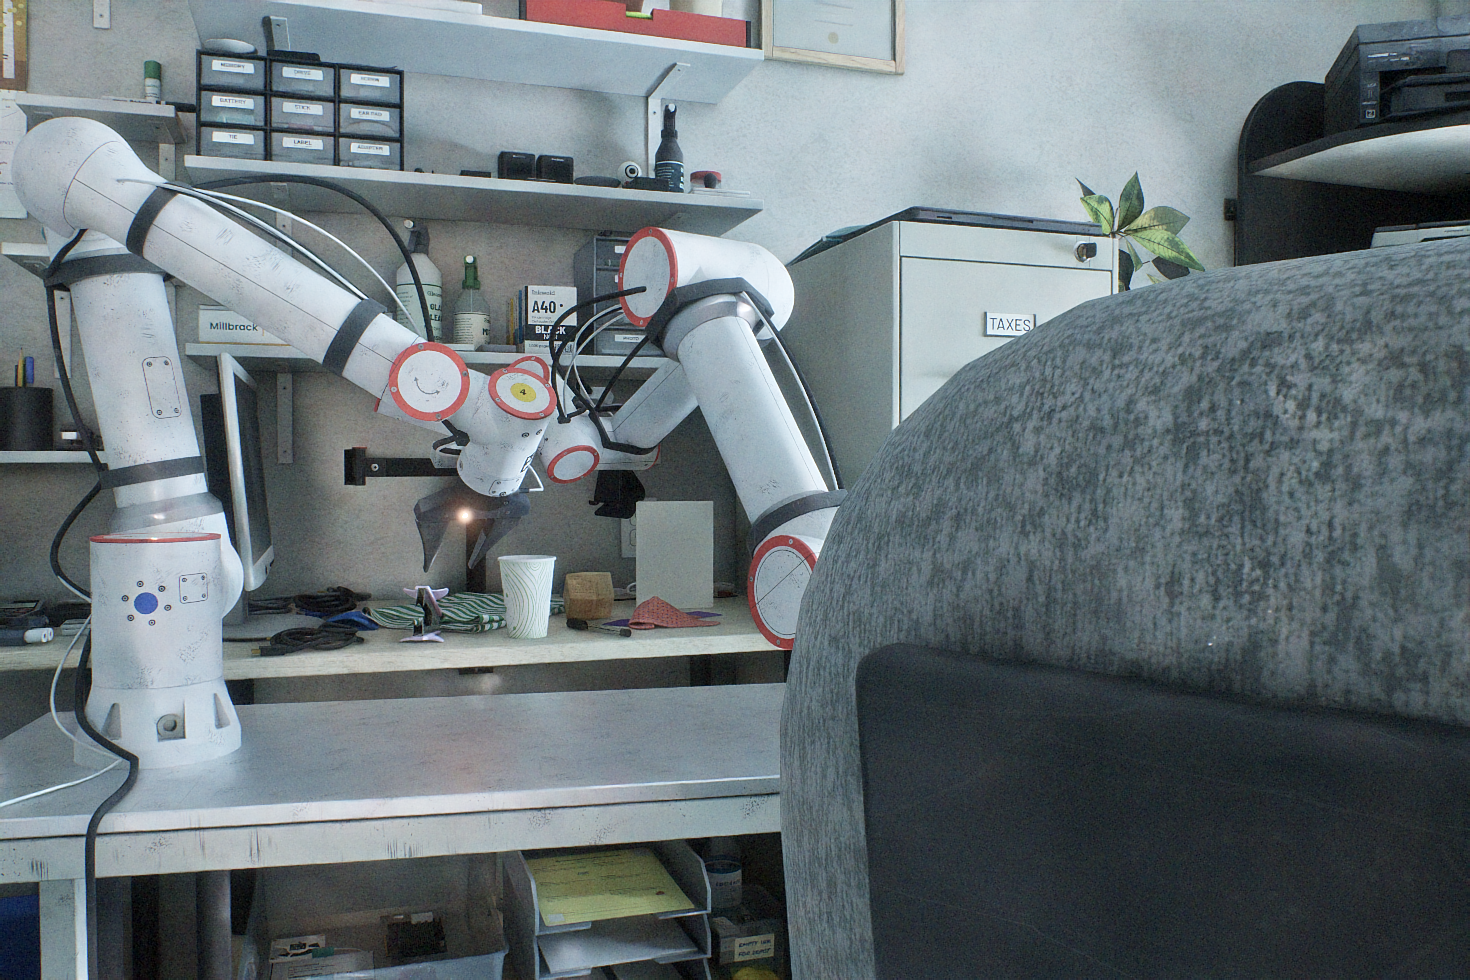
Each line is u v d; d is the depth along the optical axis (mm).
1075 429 124
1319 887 95
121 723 1060
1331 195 2643
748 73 2064
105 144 1086
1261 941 99
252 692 1905
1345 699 100
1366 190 2678
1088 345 127
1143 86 2567
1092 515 120
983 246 1655
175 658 1082
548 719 1273
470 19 1832
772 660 2062
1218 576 109
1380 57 2262
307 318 1126
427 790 992
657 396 1613
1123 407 120
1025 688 116
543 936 1718
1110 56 2537
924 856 128
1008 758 117
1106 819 109
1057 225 1704
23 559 1868
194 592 1096
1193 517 111
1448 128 2205
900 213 1652
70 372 1881
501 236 2111
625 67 2032
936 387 1634
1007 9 2449
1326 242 2641
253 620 1632
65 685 1891
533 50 1948
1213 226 2636
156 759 1060
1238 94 2654
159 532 1199
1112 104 2540
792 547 1160
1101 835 110
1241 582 107
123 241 1097
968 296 1648
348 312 1141
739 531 2227
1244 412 109
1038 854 116
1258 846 98
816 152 2311
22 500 1866
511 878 1794
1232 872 100
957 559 136
